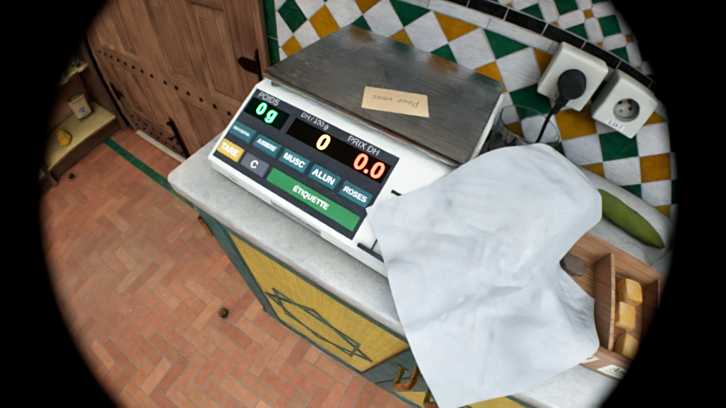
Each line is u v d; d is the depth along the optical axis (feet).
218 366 3.182
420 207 0.961
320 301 1.498
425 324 0.915
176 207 4.424
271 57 2.203
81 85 4.903
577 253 1.127
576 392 0.822
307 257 1.045
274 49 2.126
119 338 3.169
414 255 0.890
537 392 0.825
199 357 3.207
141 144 5.165
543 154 0.915
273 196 1.070
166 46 2.849
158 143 5.197
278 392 3.095
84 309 3.279
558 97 1.203
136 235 4.052
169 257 3.919
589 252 1.089
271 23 1.963
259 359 3.287
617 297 1.021
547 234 0.797
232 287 3.777
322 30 1.806
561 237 0.830
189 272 3.826
